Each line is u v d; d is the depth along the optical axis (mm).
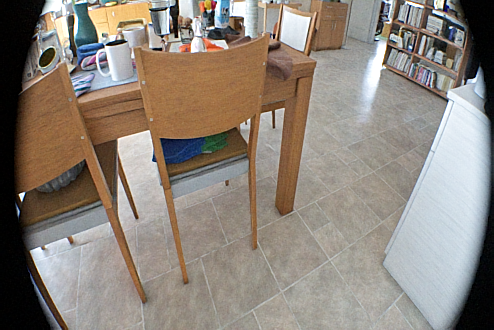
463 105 665
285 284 1062
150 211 1347
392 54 3833
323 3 4017
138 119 724
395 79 3518
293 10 1579
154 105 639
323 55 4265
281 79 918
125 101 663
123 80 716
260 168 1692
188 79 623
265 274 1096
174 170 883
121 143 1860
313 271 1115
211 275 1080
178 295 999
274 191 1519
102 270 1047
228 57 643
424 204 876
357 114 2444
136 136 1946
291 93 996
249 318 945
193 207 1388
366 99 2779
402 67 3706
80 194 760
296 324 932
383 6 8116
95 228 1224
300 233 1280
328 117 2352
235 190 1511
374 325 921
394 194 1536
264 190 1522
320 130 2146
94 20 2433
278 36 1731
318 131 2130
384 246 1223
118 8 2516
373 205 1455
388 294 1020
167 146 970
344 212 1405
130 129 724
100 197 707
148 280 1039
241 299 1004
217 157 956
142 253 1139
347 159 1821
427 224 873
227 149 1002
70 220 698
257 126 889
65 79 486
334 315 959
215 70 643
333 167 1736
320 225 1326
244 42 1135
